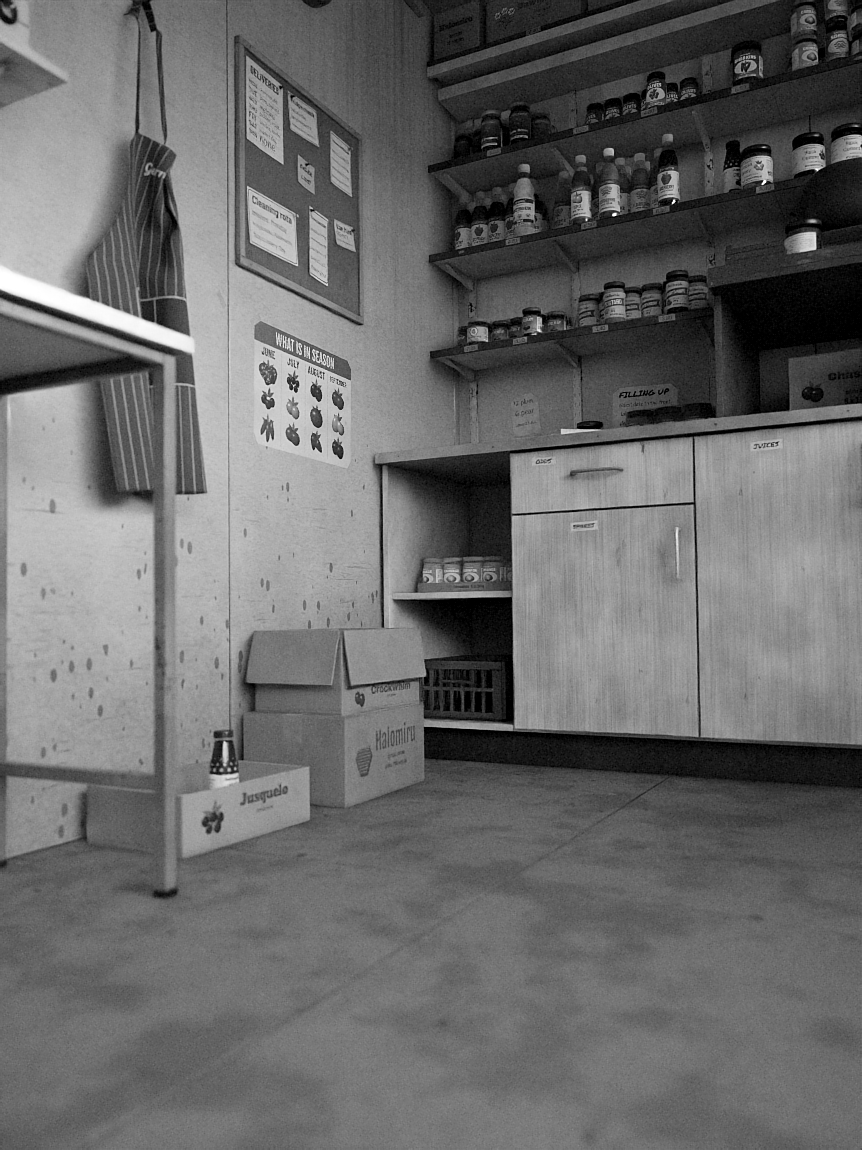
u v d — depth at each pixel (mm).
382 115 2937
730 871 1551
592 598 2505
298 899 1426
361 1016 1008
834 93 2709
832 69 2576
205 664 2159
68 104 1853
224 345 2247
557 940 1234
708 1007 1020
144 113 2035
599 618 2494
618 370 3096
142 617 1990
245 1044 946
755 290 2329
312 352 2565
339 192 2687
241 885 1503
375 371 2858
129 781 1474
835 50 2591
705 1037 948
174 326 1967
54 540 1796
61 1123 801
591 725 2497
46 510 1781
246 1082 868
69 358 1507
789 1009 1013
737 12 2776
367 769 2178
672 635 2404
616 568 2476
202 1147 762
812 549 2256
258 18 2396
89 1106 828
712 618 2359
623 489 2473
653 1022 984
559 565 2550
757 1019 989
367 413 2810
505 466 2889
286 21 2503
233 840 1782
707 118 2838
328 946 1222
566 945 1215
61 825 1792
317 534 2564
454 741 2758
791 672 2270
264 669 2201
